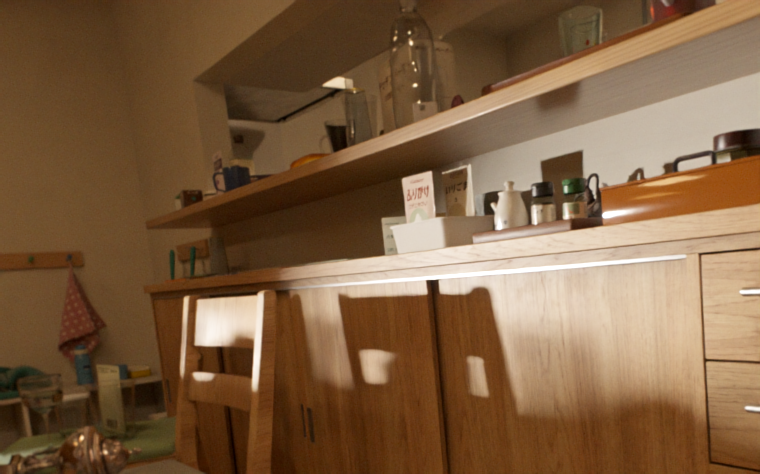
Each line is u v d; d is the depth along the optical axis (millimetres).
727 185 875
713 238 855
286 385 1929
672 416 963
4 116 3174
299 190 1920
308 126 4074
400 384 1452
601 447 1071
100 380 1929
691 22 870
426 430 1401
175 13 2830
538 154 1433
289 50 2528
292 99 3349
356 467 1648
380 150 1427
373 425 1561
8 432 3195
